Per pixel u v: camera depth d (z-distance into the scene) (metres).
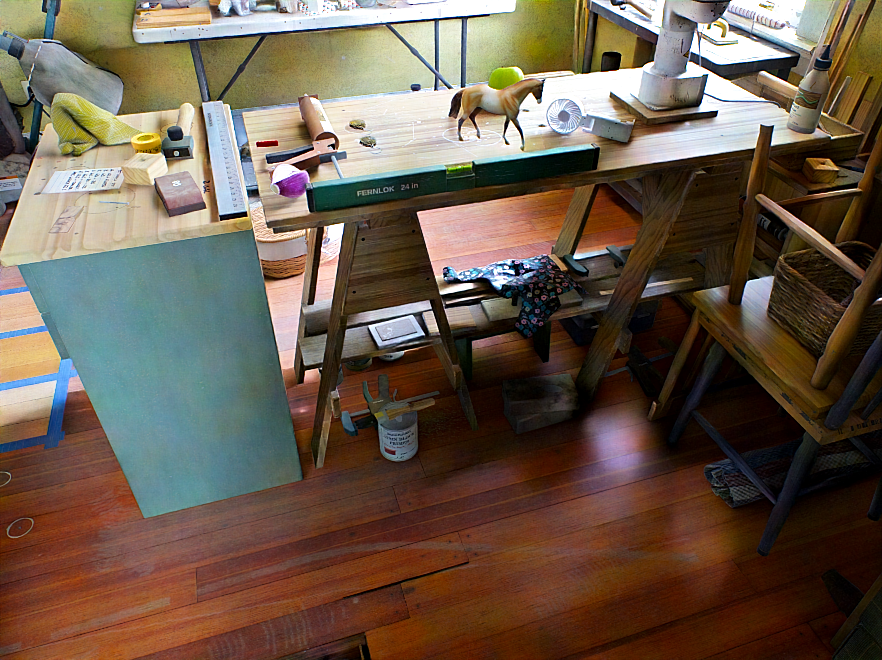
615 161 1.460
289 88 3.357
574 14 3.574
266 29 2.573
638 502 1.728
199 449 1.606
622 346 1.866
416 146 1.521
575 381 2.058
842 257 1.217
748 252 1.485
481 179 1.354
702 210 1.656
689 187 1.605
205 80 3.081
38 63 2.511
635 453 1.855
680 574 1.570
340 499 1.736
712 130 1.590
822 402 1.322
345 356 1.733
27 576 1.568
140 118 1.651
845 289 1.559
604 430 1.921
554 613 1.496
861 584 1.550
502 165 1.350
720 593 1.533
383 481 1.781
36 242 1.202
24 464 1.826
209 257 1.312
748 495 1.692
